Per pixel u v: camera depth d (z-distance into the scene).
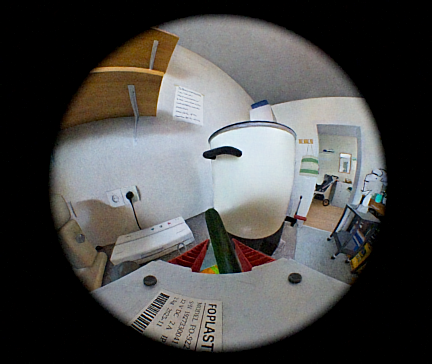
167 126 0.321
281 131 0.131
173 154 0.380
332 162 1.083
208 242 0.118
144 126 0.243
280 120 0.972
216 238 0.123
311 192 0.836
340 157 0.794
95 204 0.116
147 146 0.281
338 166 0.915
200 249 0.085
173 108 0.307
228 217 0.237
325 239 0.480
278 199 0.170
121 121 0.155
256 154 0.156
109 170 0.168
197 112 0.409
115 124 0.139
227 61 0.289
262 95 0.770
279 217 0.190
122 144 0.193
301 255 0.519
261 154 0.152
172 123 0.334
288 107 0.759
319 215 1.026
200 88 0.363
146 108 0.183
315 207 1.353
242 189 0.189
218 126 0.549
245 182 0.181
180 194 0.442
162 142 0.327
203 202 0.564
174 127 0.348
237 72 0.431
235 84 0.593
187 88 0.308
